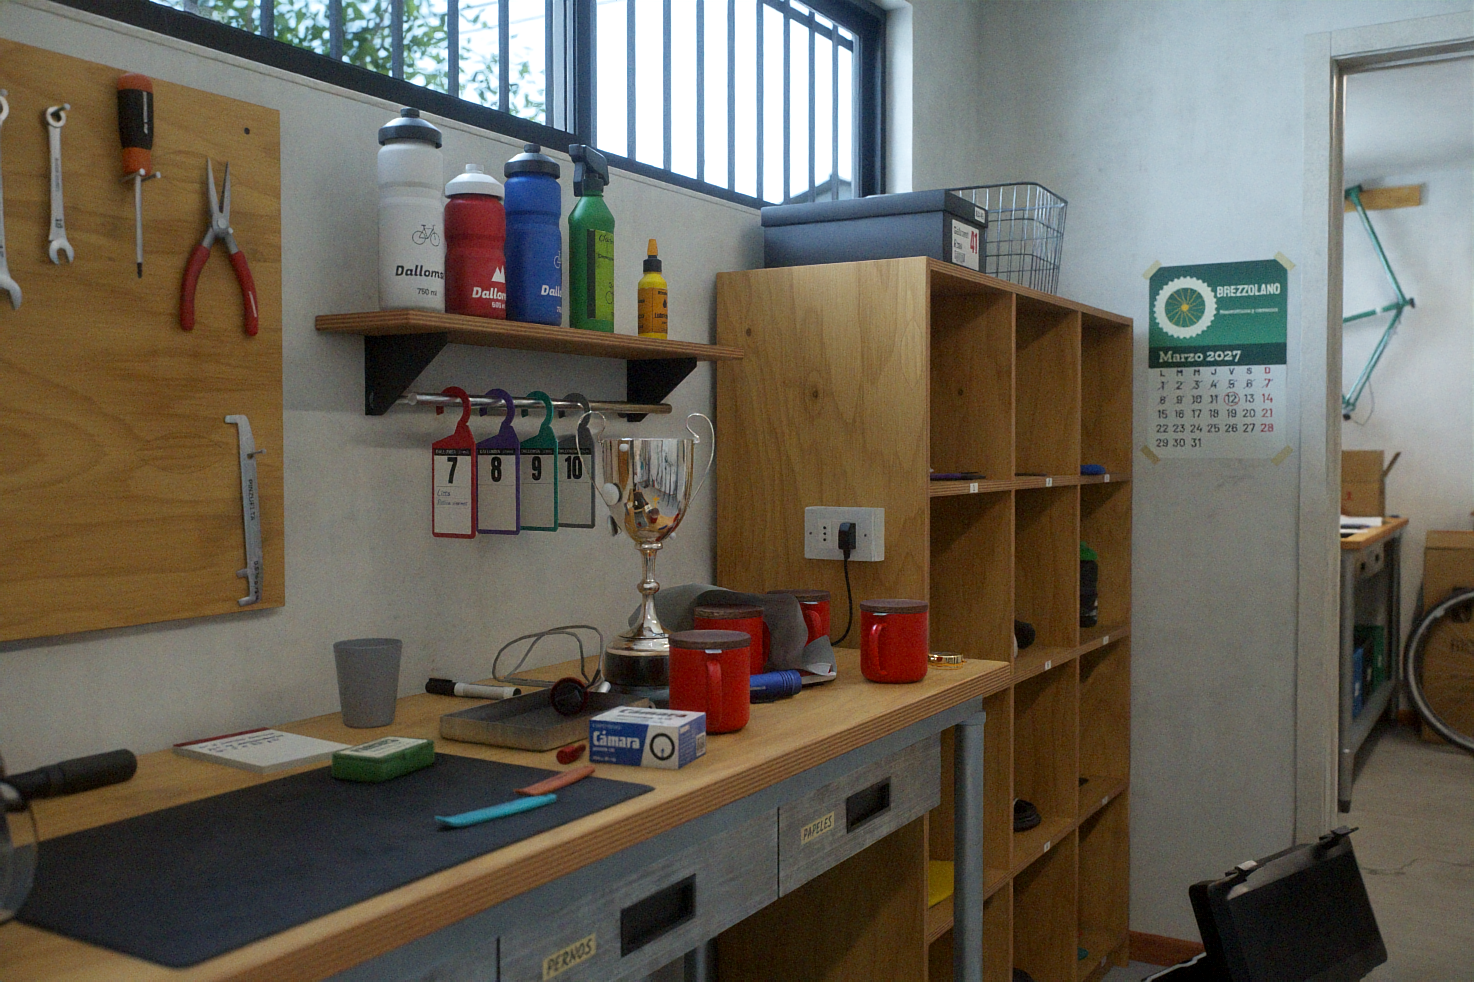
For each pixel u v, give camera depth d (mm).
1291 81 2976
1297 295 2980
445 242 1753
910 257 2103
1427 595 5501
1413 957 3208
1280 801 3024
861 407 2151
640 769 1298
